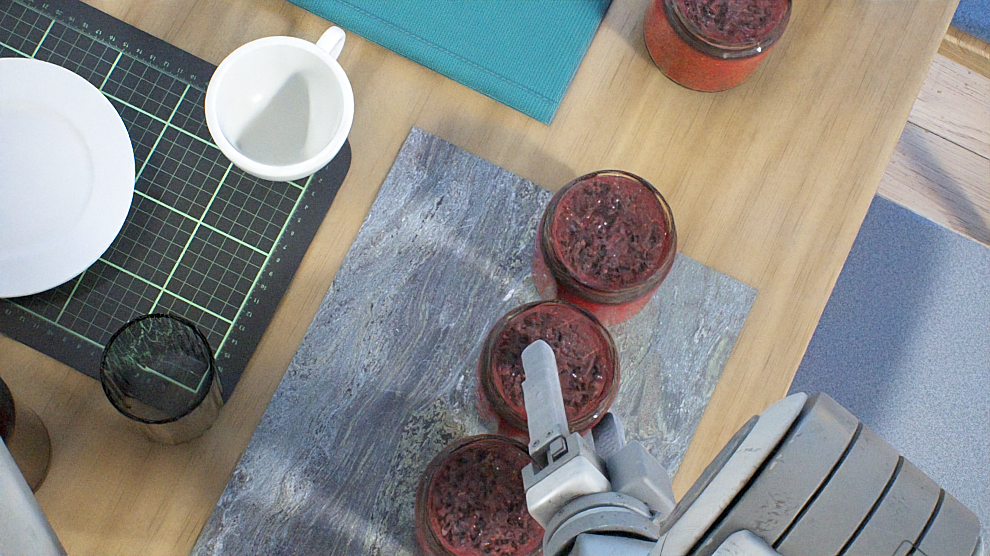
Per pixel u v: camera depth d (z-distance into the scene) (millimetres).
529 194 1230
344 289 1205
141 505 1163
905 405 1516
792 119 1259
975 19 1607
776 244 1236
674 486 1191
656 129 1250
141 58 1234
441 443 1185
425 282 1210
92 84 1227
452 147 1235
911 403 1517
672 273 1224
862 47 1275
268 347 1194
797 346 1219
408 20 1252
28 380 1178
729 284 1225
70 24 1237
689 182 1242
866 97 1267
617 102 1253
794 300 1227
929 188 2053
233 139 1199
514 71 1248
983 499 1501
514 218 1226
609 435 1117
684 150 1248
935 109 2076
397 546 1167
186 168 1218
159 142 1221
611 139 1246
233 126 1206
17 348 1182
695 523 601
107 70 1230
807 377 1516
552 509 985
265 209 1215
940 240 1554
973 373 1527
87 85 1211
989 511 1499
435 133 1238
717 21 1185
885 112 1265
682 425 1199
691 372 1208
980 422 1517
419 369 1196
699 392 1205
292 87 1220
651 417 1199
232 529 1162
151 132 1222
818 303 1228
